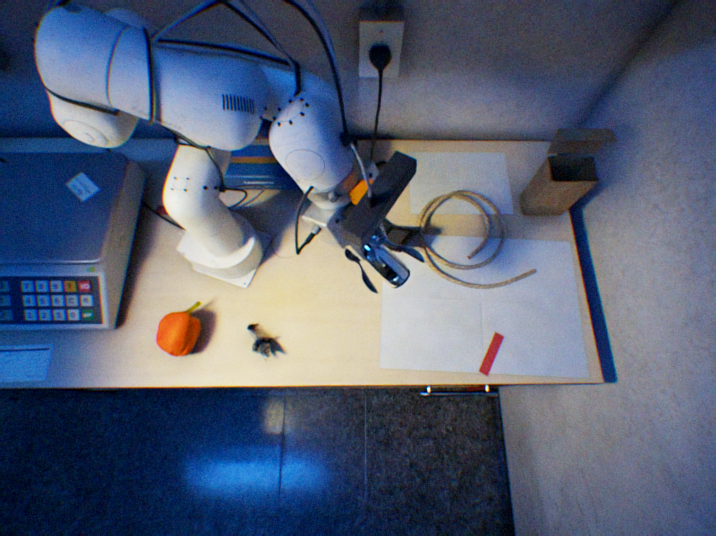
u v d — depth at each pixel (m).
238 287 0.847
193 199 0.610
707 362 0.619
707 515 0.620
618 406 0.831
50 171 0.800
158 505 1.443
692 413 0.647
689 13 0.652
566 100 0.892
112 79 0.364
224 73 0.393
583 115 0.938
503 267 0.875
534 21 0.709
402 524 1.441
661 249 0.713
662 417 0.711
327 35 0.392
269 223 0.899
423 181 0.945
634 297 0.782
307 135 0.413
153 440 1.515
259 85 0.423
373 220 0.450
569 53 0.774
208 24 0.708
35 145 0.954
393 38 0.698
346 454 1.514
